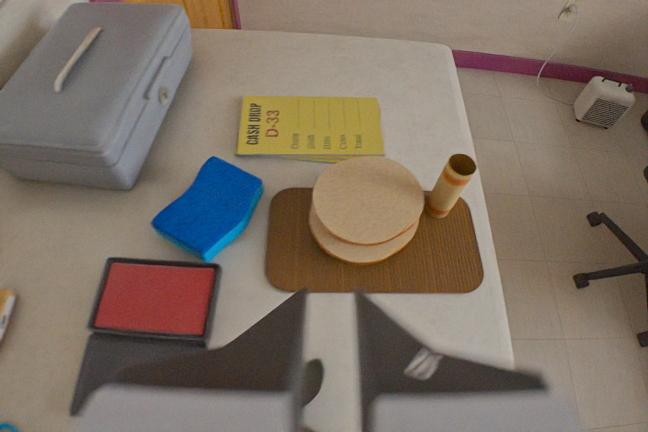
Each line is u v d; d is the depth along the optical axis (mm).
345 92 496
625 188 1620
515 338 1260
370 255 356
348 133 448
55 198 393
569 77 1951
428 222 399
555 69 1914
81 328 328
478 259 381
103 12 432
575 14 1639
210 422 63
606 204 1567
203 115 462
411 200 368
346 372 324
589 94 1691
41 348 315
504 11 1666
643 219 1541
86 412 63
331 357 330
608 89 1625
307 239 381
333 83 503
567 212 1532
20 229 372
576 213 1533
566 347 1250
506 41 1807
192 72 500
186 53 485
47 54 390
